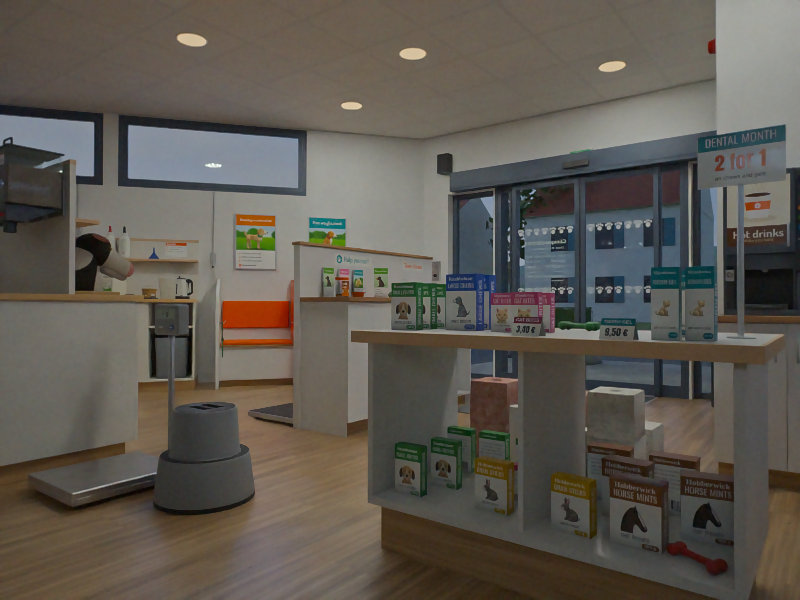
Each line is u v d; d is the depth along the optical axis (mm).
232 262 6332
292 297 6275
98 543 2034
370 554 1950
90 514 2315
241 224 6341
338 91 5404
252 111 5968
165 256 6128
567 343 1527
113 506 2407
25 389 2732
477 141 6517
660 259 5312
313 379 3848
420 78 5089
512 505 1824
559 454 1884
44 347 2798
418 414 2203
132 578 1775
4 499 2490
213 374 6257
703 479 1596
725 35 3261
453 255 6818
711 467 3001
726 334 1776
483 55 4617
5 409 2665
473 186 6371
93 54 4609
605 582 1541
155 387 5581
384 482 2035
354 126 6466
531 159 6117
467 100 5636
